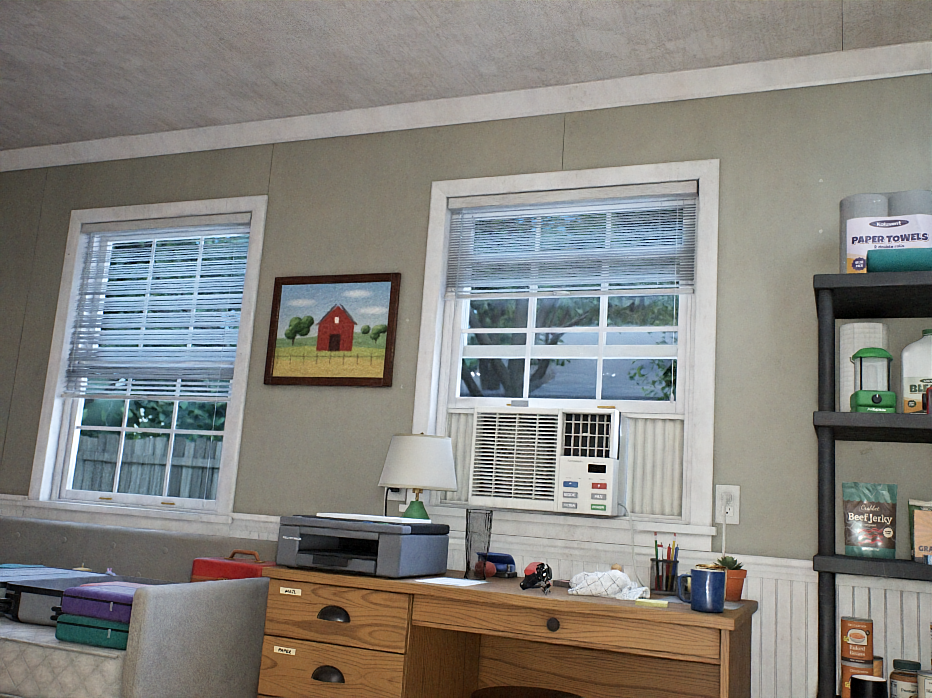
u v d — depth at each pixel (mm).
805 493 2667
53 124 3834
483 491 2931
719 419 2800
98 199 3981
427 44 2943
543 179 3163
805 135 2863
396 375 3256
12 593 2708
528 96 3210
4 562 3661
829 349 2342
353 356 3327
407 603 2421
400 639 2409
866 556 2456
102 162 4014
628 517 2894
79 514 3673
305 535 2642
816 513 2646
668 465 2898
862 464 2624
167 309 3729
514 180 3205
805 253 2795
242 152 3722
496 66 3057
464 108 3316
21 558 3631
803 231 2810
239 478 3429
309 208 3540
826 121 2846
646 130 3069
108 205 3951
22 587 2696
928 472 2556
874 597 2543
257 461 3412
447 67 3088
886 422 2246
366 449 3246
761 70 2909
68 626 2430
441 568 2730
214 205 3705
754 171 2903
